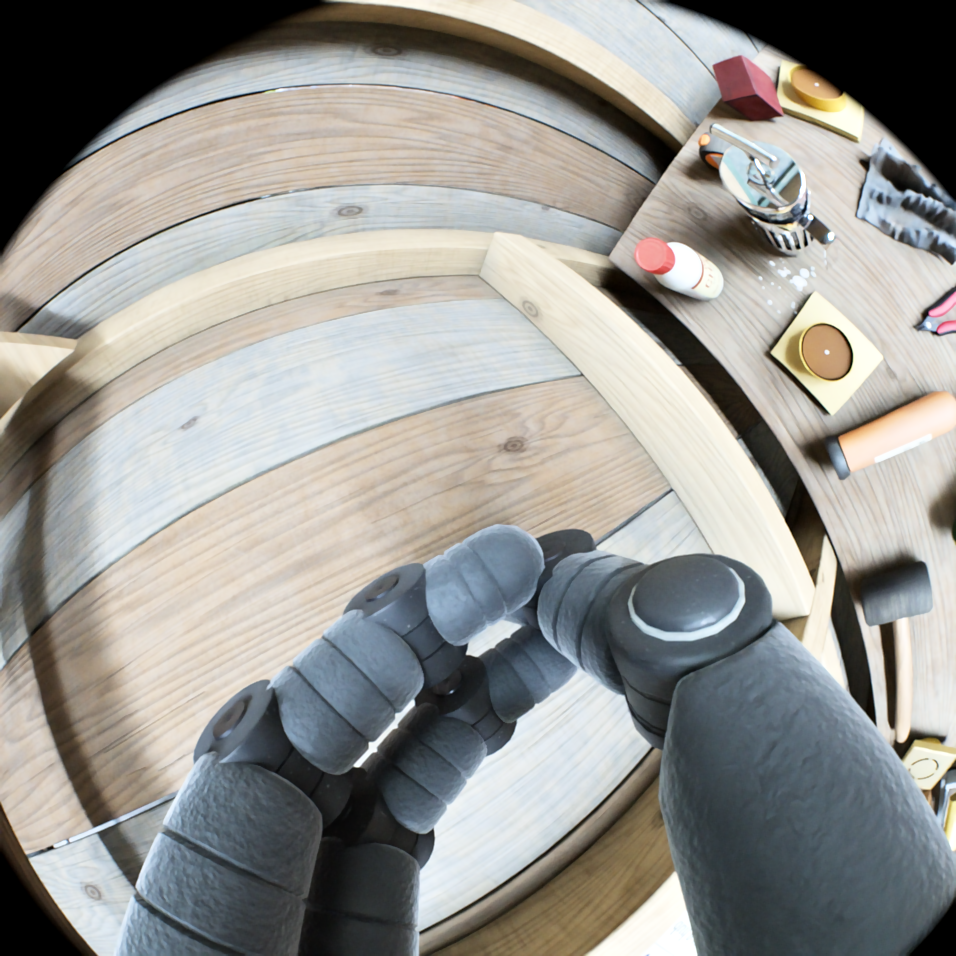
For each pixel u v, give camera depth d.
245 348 0.193
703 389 0.415
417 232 0.263
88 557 0.105
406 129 0.126
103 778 0.066
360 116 0.091
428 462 0.210
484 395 0.254
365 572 0.174
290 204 0.155
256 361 0.193
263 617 0.147
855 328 0.137
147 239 0.078
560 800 0.161
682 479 0.270
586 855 0.146
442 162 0.185
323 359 0.212
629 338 0.239
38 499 0.082
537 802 0.157
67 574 0.093
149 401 0.149
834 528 0.266
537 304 0.291
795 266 0.157
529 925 0.104
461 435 0.225
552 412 0.265
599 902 0.103
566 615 0.062
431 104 0.101
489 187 0.241
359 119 0.094
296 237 0.197
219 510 0.154
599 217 0.342
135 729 0.093
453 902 0.119
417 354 0.242
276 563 0.158
